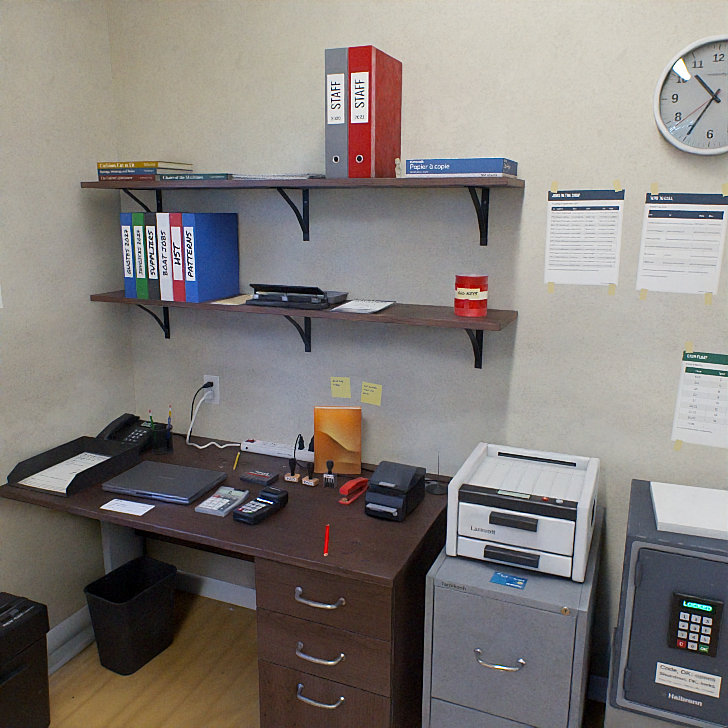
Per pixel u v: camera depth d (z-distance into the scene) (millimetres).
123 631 2356
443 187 2095
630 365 2051
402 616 1834
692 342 1970
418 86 2127
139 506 2097
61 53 2342
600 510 2131
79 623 2655
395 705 1849
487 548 1766
